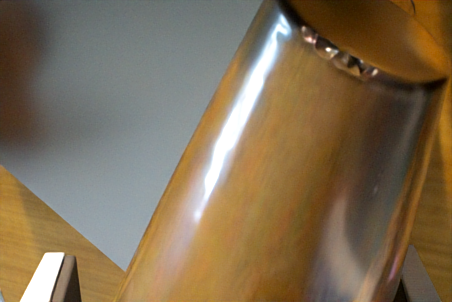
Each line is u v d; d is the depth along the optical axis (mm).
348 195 90
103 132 282
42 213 350
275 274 94
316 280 94
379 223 93
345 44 86
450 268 255
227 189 94
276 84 89
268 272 94
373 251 95
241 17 229
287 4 89
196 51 243
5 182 353
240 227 94
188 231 99
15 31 279
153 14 245
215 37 237
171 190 105
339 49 85
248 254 94
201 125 101
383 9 99
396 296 114
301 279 94
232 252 95
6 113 304
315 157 89
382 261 96
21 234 366
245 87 93
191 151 102
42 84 285
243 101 93
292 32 87
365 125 87
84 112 282
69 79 277
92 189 300
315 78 86
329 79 86
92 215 308
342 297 96
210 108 100
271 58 89
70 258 126
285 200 91
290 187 90
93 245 343
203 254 98
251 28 95
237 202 94
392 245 96
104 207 302
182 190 101
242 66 94
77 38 266
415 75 87
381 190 91
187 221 100
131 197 291
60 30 268
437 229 250
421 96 88
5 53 287
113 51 260
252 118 91
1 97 300
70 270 124
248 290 95
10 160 317
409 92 86
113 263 343
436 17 216
